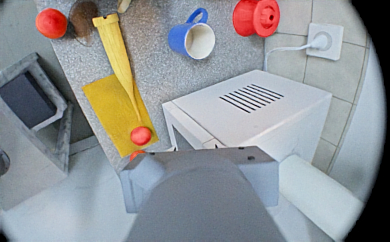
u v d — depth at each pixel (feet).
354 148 1.476
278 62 1.916
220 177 0.289
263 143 1.150
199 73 1.764
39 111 3.145
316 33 1.376
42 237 2.448
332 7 1.208
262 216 0.209
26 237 2.445
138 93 1.581
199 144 1.167
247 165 0.459
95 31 1.243
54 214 2.803
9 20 2.906
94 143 4.325
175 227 0.177
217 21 1.608
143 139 1.607
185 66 1.667
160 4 1.347
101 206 2.839
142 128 1.639
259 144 1.137
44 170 1.948
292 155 1.426
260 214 0.212
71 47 1.220
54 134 4.223
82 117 4.358
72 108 3.878
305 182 1.210
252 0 1.576
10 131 1.626
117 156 1.770
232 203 0.215
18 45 3.171
